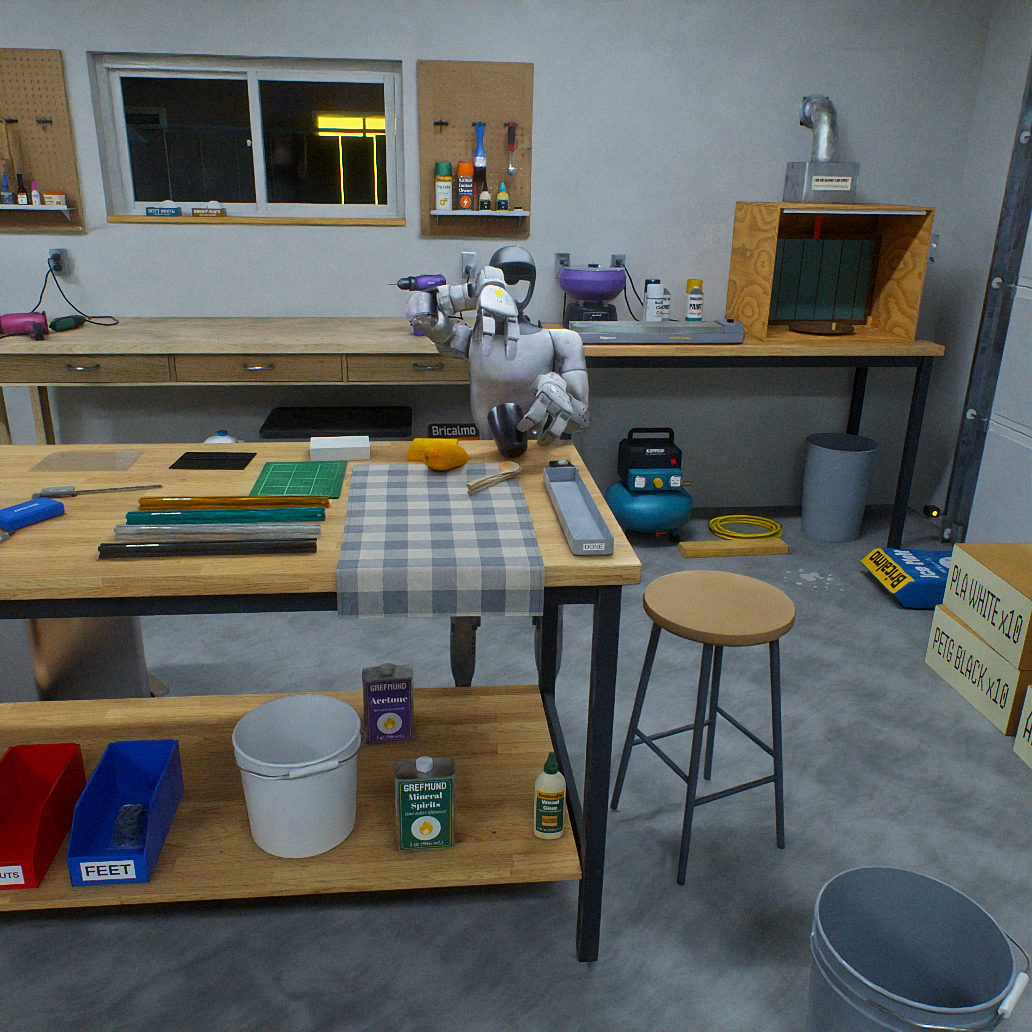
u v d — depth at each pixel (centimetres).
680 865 202.6
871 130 384.9
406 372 341.9
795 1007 174.0
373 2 351.7
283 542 152.3
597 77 368.1
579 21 360.5
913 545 395.6
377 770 205.1
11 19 342.6
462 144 369.7
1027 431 347.4
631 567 151.1
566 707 270.8
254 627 315.0
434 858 179.0
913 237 360.5
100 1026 167.7
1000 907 198.8
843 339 360.9
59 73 348.0
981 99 380.9
